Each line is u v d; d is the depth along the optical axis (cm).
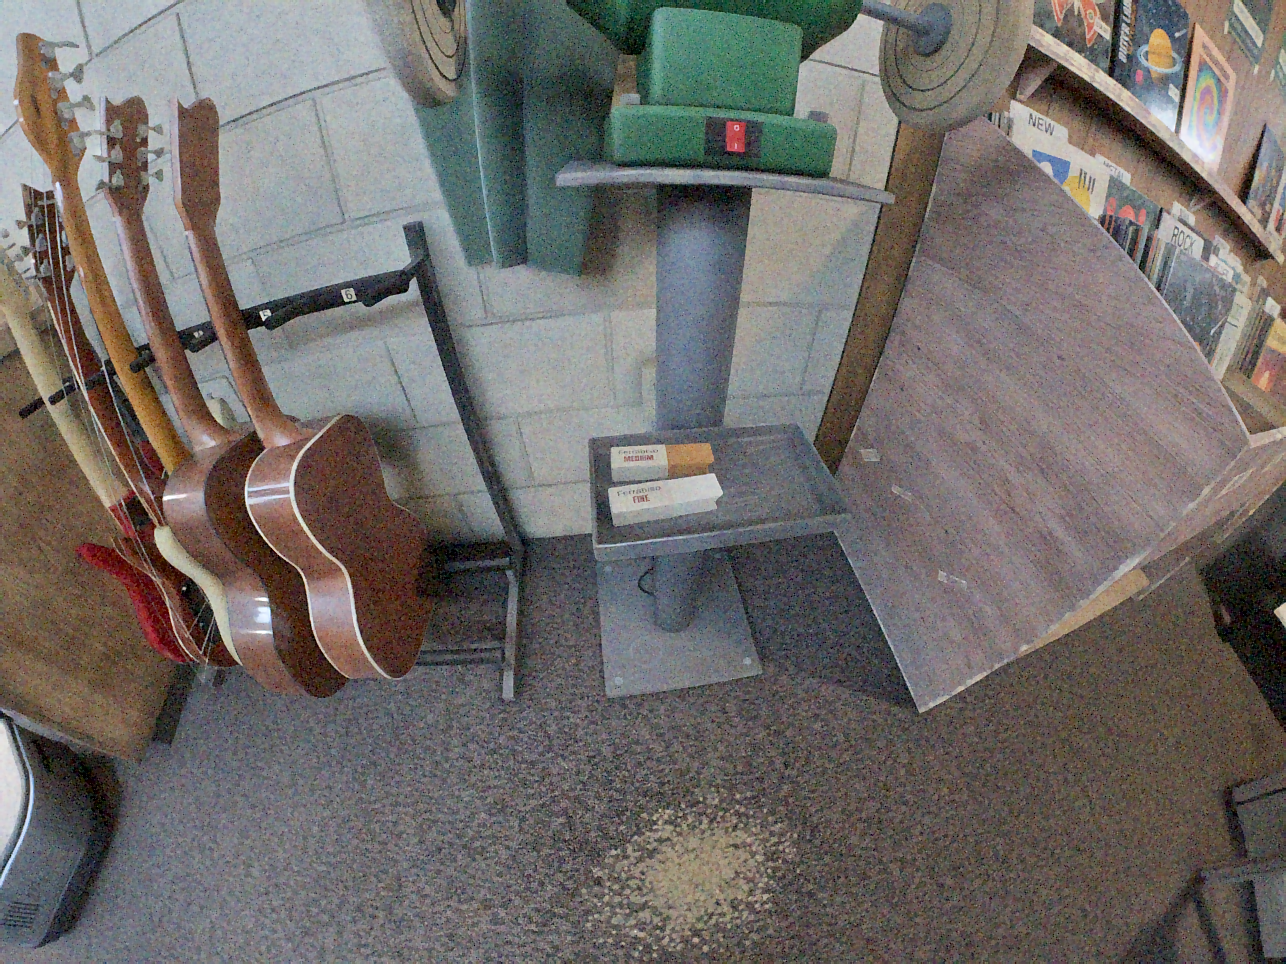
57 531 36.5
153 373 51.7
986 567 57.1
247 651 45.7
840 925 45.7
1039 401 45.1
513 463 87.5
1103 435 35.8
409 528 74.9
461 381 66.3
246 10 22.5
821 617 91.3
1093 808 50.0
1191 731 53.7
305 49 29.4
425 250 50.4
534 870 53.4
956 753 65.6
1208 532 62.5
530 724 73.1
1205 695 58.8
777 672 82.0
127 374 35.0
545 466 89.6
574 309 66.5
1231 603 77.1
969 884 46.6
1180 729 55.2
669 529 39.5
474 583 96.4
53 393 31.5
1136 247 28.2
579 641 86.9
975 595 59.5
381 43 15.8
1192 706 58.2
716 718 75.2
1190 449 24.9
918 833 55.5
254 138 34.7
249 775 54.8
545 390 76.2
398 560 68.4
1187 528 31.6
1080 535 39.8
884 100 46.1
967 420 59.6
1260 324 34.5
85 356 31.8
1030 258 41.8
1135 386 30.8
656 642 86.1
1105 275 31.7
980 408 56.4
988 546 56.7
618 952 44.1
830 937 44.4
